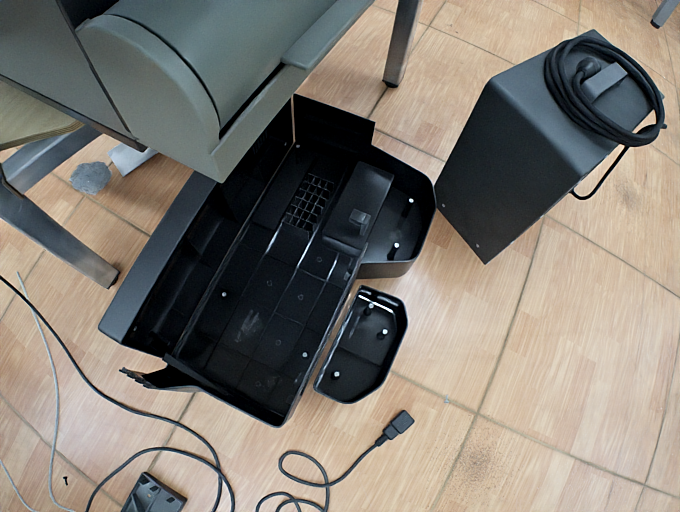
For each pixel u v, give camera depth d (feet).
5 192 1.082
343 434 1.756
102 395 1.746
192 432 1.711
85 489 1.563
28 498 1.496
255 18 0.644
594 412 1.794
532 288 2.069
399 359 1.905
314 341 1.918
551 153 1.290
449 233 2.181
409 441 1.749
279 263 2.068
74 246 1.547
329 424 1.773
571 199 2.315
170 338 1.890
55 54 0.659
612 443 1.720
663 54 3.194
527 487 1.649
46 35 0.603
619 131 1.184
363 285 1.877
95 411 1.728
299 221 2.088
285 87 0.866
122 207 2.176
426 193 2.079
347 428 1.768
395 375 1.873
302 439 1.741
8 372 1.757
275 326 1.939
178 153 0.794
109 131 0.899
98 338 1.875
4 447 1.589
